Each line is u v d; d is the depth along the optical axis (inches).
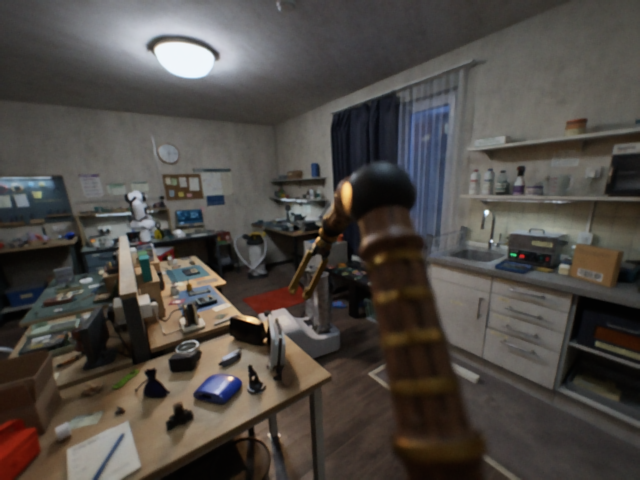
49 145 135.50
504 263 76.73
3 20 67.75
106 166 149.66
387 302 15.20
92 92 118.99
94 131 144.22
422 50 92.25
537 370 69.23
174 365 43.59
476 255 93.19
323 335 92.96
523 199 76.54
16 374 36.43
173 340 50.39
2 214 130.08
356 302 116.53
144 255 59.40
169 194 169.36
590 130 69.96
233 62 95.61
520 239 75.34
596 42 66.54
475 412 68.95
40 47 80.88
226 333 57.04
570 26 69.62
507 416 67.44
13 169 129.98
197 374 43.30
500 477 53.85
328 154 155.99
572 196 67.62
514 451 58.81
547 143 74.68
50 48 81.66
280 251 200.80
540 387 71.60
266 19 71.59
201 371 43.97
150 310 50.73
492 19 75.67
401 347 14.08
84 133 142.11
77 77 102.92
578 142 72.13
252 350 49.05
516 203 85.58
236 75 106.89
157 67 97.17
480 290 77.63
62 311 66.14
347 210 19.42
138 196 122.56
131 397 39.03
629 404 61.46
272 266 199.64
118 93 121.46
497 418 66.99
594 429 63.12
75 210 145.54
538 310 66.78
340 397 75.47
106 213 144.39
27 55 85.22
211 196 184.29
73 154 141.13
